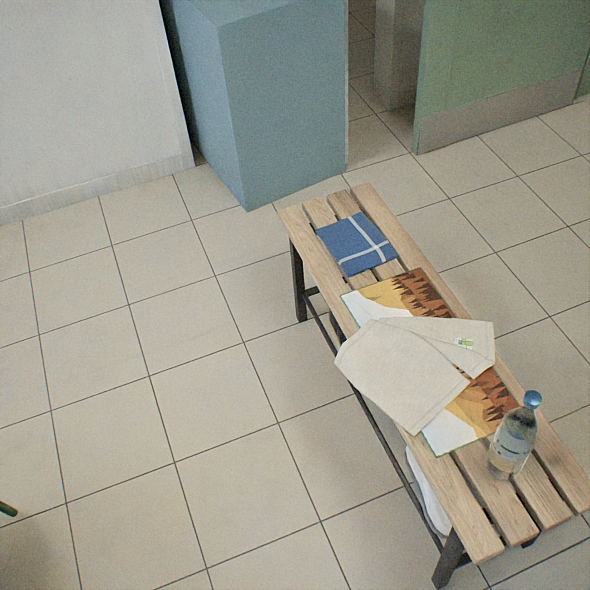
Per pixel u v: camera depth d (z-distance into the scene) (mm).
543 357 2003
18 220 2591
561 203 2459
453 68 2428
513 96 2674
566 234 2348
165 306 2242
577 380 1940
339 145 2535
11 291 2339
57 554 1690
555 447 1330
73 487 1816
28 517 1763
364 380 1466
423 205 2498
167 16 2349
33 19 2066
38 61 2173
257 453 1852
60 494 1804
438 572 1505
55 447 1904
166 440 1898
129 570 1653
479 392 1429
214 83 2182
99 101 2370
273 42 2061
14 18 2040
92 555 1684
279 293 2248
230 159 2404
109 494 1796
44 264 2420
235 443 1878
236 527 1713
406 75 2833
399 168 2655
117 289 2310
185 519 1736
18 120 2298
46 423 1961
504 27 2384
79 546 1702
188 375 2046
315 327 2140
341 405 1939
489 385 1439
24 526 1746
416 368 1476
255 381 2015
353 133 2835
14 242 2513
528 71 2606
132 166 2633
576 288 2177
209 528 1715
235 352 2094
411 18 2625
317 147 2481
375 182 2606
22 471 1858
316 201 1884
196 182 2680
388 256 1706
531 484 1281
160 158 2658
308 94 2281
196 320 2192
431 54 2335
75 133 2425
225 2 2031
